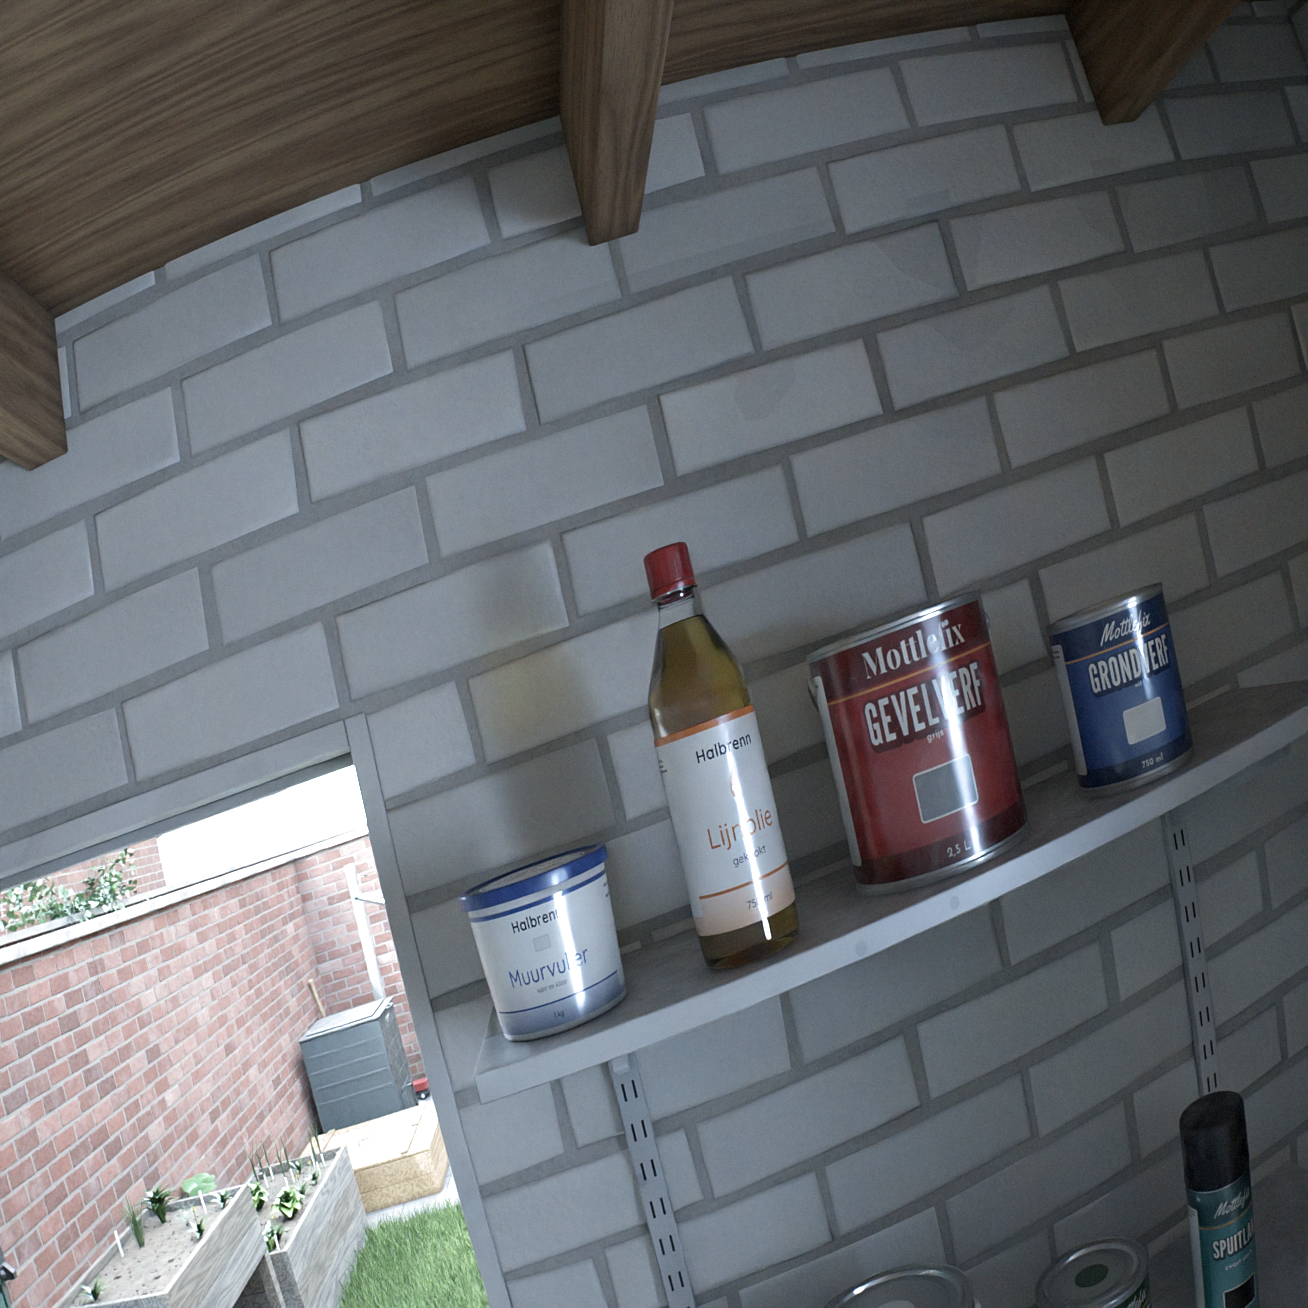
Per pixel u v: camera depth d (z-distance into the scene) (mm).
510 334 997
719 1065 975
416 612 974
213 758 952
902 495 1020
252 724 955
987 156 1049
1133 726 794
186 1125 5379
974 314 1037
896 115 1043
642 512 997
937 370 1029
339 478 973
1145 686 791
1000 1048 997
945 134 1048
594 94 772
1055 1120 998
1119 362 1049
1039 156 1055
